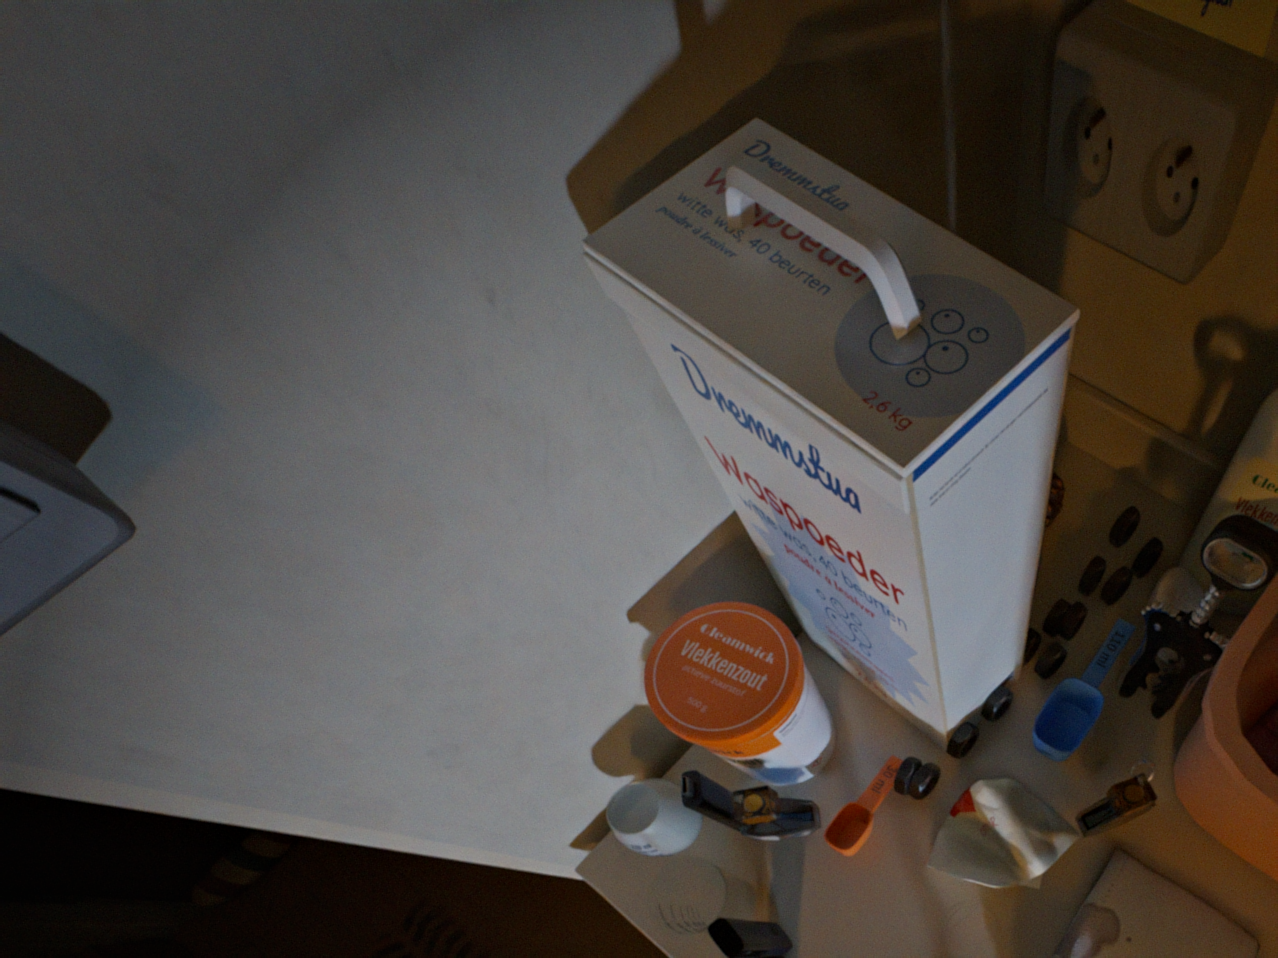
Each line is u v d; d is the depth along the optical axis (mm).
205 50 142
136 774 214
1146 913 393
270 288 171
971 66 305
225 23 142
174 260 156
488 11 172
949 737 409
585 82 197
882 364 184
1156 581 472
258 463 191
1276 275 333
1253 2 259
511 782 352
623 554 318
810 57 245
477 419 230
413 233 187
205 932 1305
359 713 261
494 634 288
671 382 246
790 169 209
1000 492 230
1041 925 403
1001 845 400
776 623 337
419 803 312
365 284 186
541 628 306
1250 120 270
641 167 223
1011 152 361
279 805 258
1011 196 384
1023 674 453
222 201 157
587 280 231
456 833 343
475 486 243
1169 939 387
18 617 150
